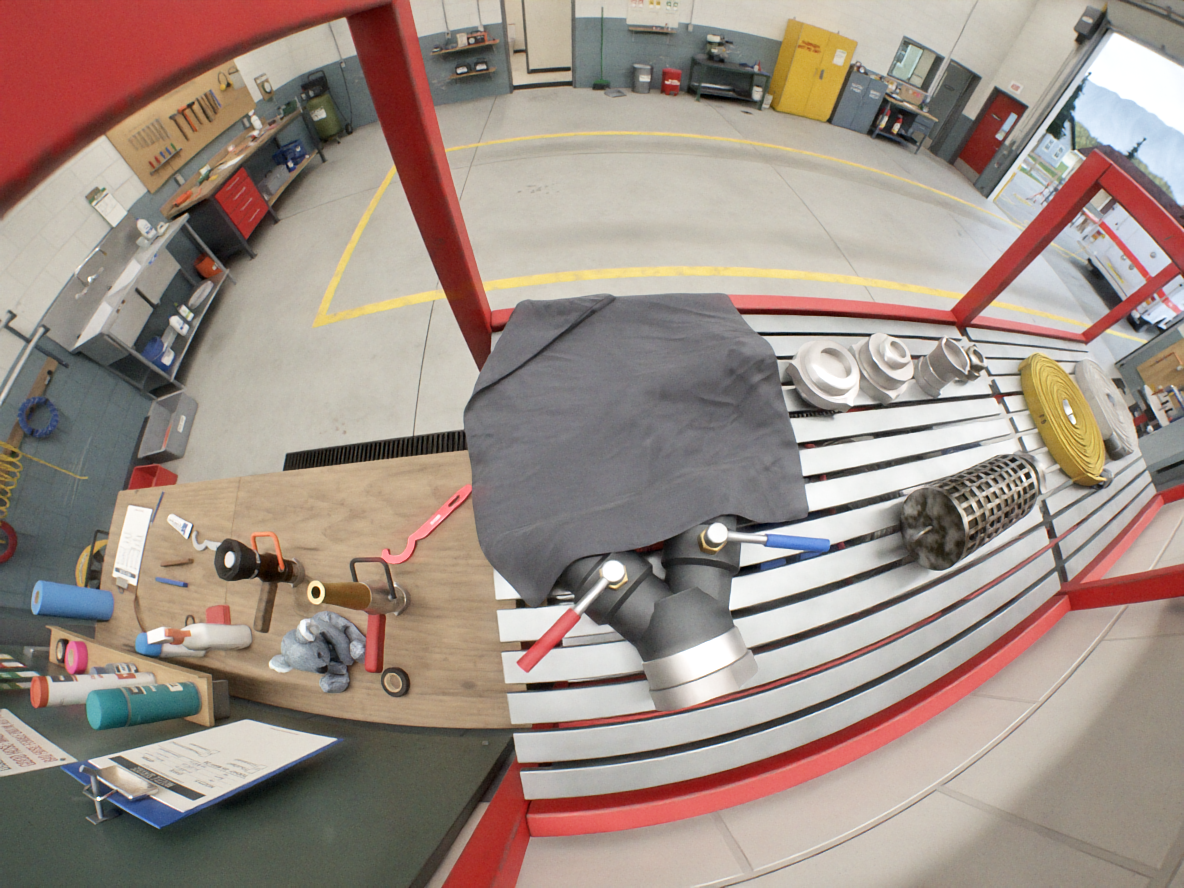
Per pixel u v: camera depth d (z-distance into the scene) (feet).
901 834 0.500
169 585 2.029
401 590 2.287
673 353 1.516
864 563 1.217
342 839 0.599
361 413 6.152
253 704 1.752
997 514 0.973
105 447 4.394
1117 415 1.573
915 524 1.174
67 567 2.934
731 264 8.173
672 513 1.086
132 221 4.357
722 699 1.871
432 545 2.516
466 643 2.251
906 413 1.512
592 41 12.070
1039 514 1.312
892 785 0.721
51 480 2.841
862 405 1.518
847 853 0.517
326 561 2.379
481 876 0.481
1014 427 1.572
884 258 9.146
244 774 0.674
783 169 11.054
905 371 1.420
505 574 1.146
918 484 1.362
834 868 0.482
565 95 13.779
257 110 7.848
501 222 8.555
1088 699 0.519
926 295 8.636
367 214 8.977
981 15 7.236
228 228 7.031
